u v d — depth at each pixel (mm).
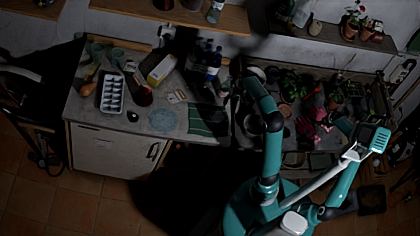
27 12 1747
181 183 2298
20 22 2252
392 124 1610
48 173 2310
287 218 1027
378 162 2160
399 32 1757
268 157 1246
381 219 1885
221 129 1762
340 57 1986
